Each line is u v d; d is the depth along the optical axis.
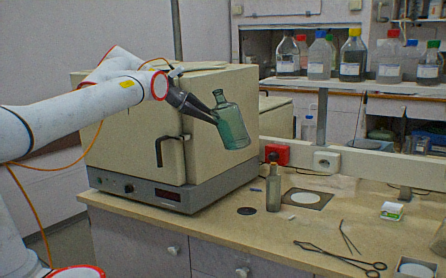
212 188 1.353
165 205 1.332
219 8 3.718
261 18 3.645
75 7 2.557
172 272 1.373
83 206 2.887
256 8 3.624
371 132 3.550
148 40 3.096
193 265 1.305
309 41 4.166
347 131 3.570
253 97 1.458
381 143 1.814
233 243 1.153
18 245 0.792
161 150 1.254
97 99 0.761
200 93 1.211
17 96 2.363
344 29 3.947
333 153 1.444
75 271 0.829
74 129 0.715
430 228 1.192
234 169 1.443
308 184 1.535
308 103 3.679
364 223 1.231
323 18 3.358
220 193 1.397
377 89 1.222
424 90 1.155
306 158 1.526
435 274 0.939
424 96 3.178
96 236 1.546
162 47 3.228
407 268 0.984
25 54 2.356
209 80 1.234
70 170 2.745
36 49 2.403
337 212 1.306
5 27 2.240
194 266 1.304
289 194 1.449
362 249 1.093
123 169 1.379
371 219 1.255
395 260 1.040
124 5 2.858
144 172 1.328
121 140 1.337
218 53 3.828
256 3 3.609
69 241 2.600
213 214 1.315
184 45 3.430
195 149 1.241
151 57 3.153
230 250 1.196
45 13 2.408
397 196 1.412
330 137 3.672
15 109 0.623
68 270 0.834
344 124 3.564
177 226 1.255
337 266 1.021
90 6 2.642
